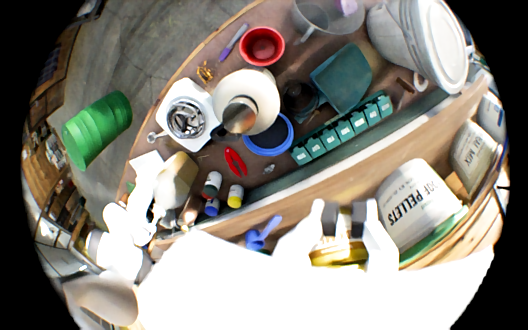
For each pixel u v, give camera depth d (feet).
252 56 1.187
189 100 1.370
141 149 2.010
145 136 1.852
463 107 0.282
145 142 1.922
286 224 0.980
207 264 0.222
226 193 2.578
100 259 0.533
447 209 0.284
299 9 0.889
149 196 1.990
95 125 2.622
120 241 0.809
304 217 0.920
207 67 1.312
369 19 0.760
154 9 1.976
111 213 1.271
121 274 0.583
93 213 15.281
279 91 1.488
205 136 1.666
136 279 0.726
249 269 0.193
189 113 1.506
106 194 8.943
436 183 0.405
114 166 6.433
